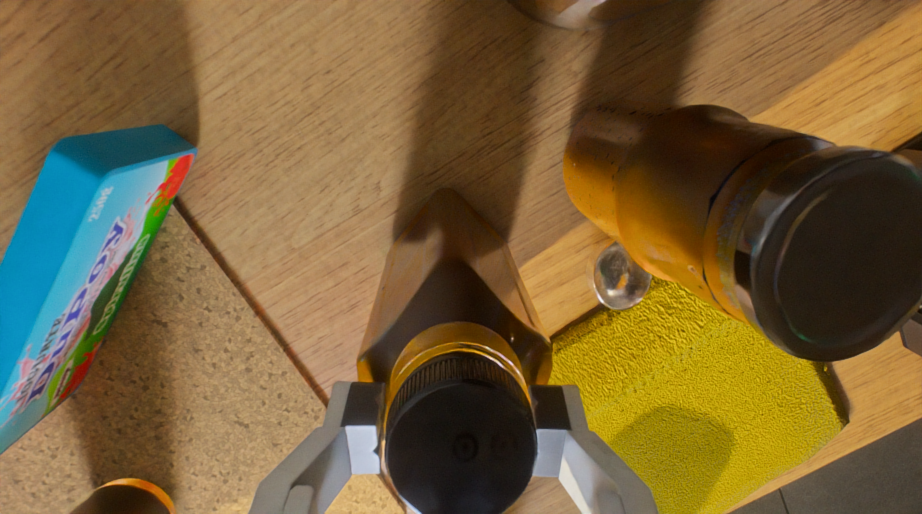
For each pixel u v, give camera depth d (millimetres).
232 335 281
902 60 264
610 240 265
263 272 276
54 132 252
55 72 245
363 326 287
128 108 251
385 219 272
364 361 158
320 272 278
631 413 301
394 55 250
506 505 129
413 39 249
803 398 306
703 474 315
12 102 247
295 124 257
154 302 273
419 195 269
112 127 253
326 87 253
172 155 226
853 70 264
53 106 249
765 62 260
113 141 200
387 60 251
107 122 252
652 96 262
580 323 286
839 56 262
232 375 287
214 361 284
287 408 294
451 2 245
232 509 310
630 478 120
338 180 265
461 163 266
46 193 180
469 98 258
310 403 294
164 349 281
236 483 306
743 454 312
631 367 276
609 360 279
